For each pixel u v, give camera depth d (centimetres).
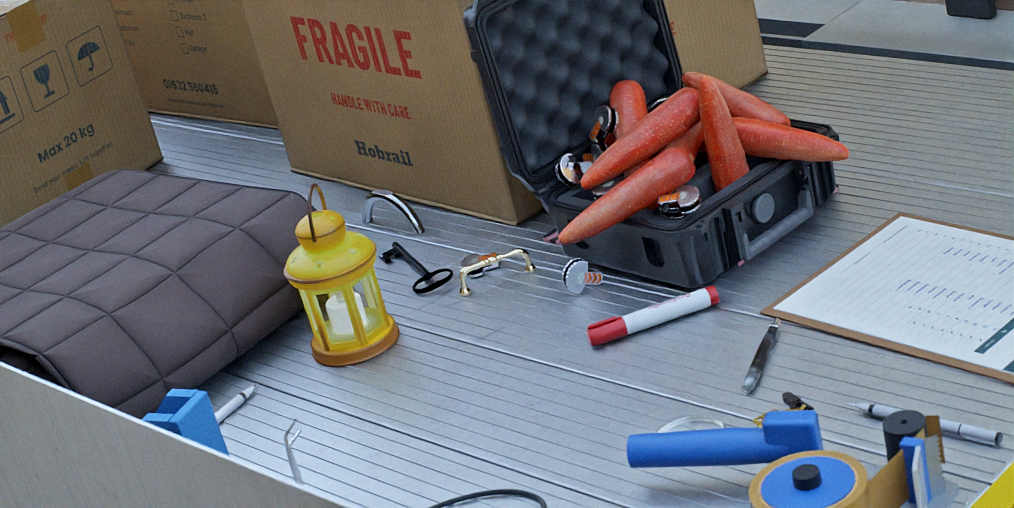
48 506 155.5
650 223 181.4
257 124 258.8
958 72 218.7
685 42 220.0
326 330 186.0
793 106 220.7
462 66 200.4
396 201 211.9
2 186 233.9
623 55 202.2
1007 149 196.1
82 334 181.2
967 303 167.4
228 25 251.9
